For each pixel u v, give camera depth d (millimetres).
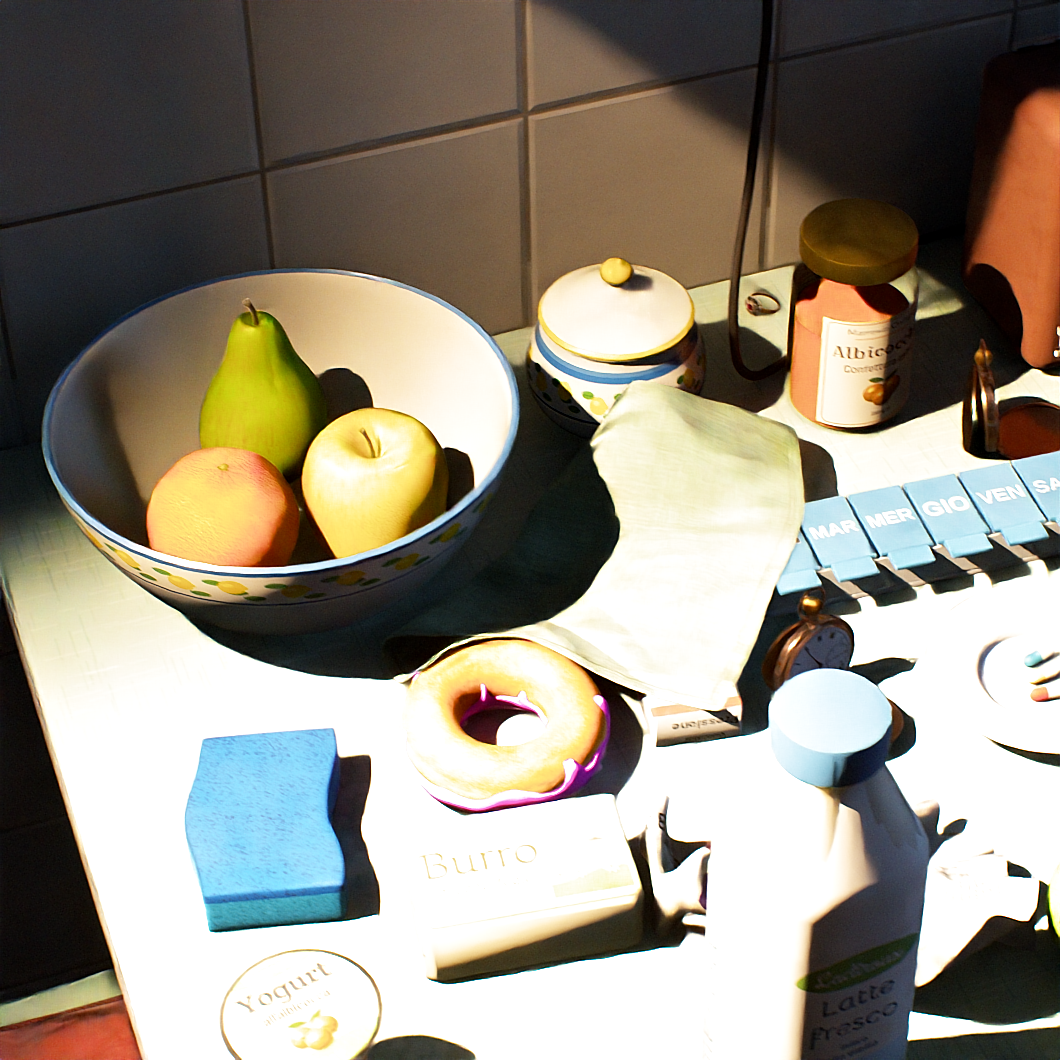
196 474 1288
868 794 941
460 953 1151
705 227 1526
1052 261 1411
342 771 1261
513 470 1424
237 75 1351
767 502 1350
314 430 1360
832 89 1493
